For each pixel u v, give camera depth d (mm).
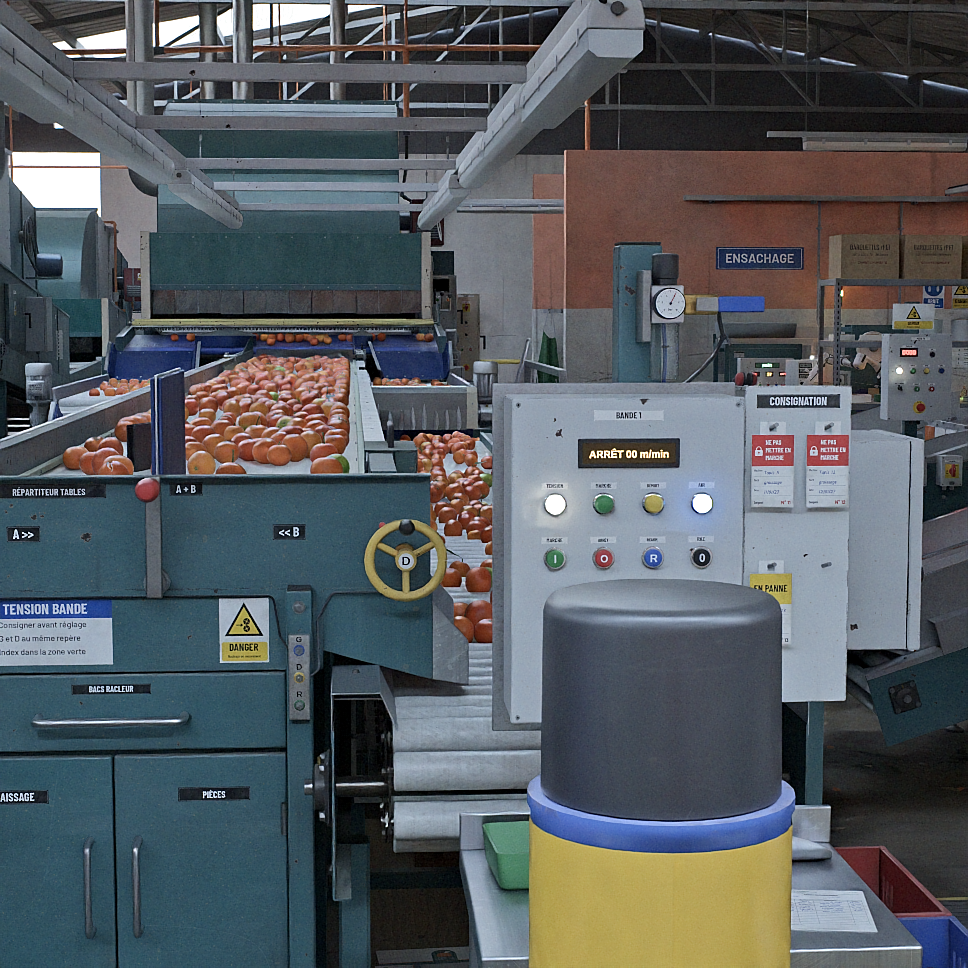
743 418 2382
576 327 16548
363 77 4547
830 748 6682
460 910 4508
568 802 400
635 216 16495
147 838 2856
